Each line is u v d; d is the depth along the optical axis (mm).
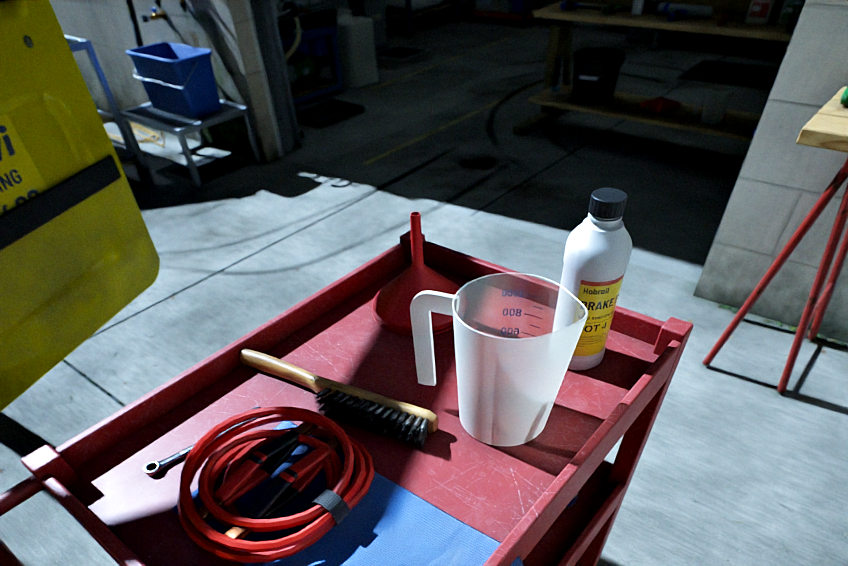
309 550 503
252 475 544
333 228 2656
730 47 4630
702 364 1853
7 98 1100
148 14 3133
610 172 2972
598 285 574
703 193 2747
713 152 3100
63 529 1494
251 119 3108
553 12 2899
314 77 4151
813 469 1527
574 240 562
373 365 688
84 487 570
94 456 597
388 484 554
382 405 602
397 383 662
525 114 3682
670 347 640
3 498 535
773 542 1375
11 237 1153
